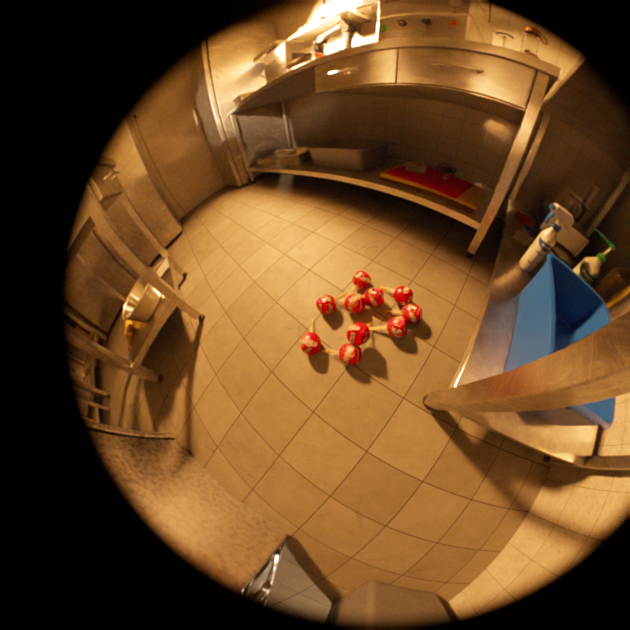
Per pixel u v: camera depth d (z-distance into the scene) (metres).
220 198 1.285
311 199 1.067
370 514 0.302
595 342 0.068
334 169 0.917
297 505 0.293
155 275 0.300
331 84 0.377
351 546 0.224
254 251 0.795
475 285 0.731
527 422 0.285
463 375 0.349
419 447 0.423
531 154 0.574
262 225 0.918
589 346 0.072
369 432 0.444
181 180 0.920
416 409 0.483
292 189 1.183
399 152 1.111
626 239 0.311
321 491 0.333
